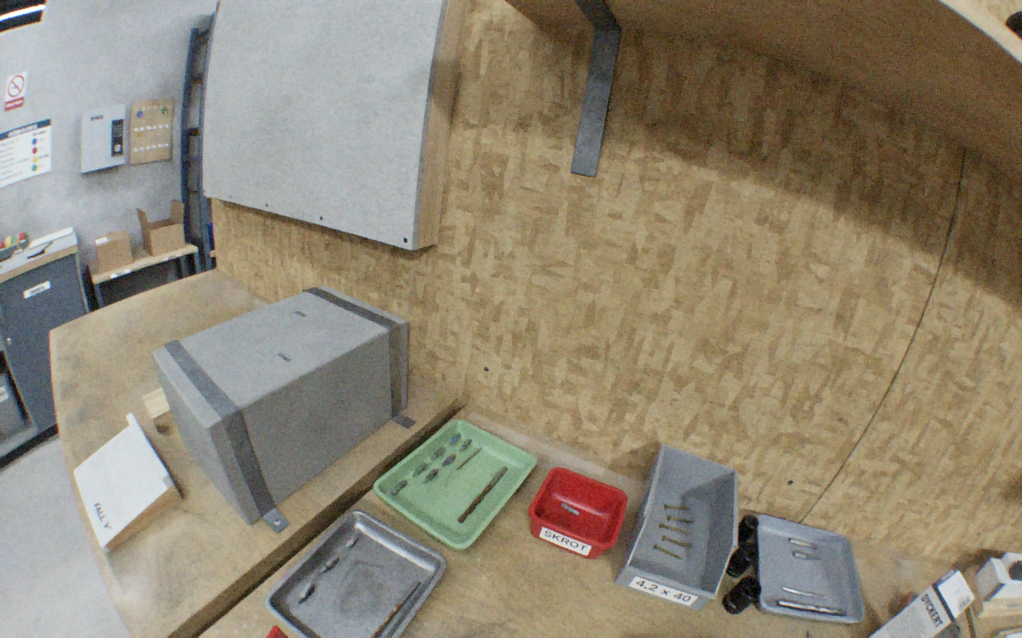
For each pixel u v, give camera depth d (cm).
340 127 48.1
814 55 23.3
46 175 82.5
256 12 48.9
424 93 40.9
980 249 22.2
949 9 6.5
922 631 15.5
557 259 47.2
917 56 13.2
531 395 55.7
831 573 34.0
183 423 32.4
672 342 44.2
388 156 46.1
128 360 48.2
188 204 183.8
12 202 63.6
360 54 42.7
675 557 38.1
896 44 13.8
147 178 151.4
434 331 59.9
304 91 49.1
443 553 36.2
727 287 39.3
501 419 58.7
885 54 16.1
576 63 37.9
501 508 40.7
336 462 44.4
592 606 32.5
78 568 51.6
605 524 42.5
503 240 49.5
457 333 58.0
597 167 41.2
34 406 74.2
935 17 8.1
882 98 23.6
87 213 118.3
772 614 30.4
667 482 48.3
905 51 13.8
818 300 34.8
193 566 24.9
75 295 95.1
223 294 79.3
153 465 29.3
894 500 34.8
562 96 40.0
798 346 37.3
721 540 36.3
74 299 94.9
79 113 89.2
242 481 30.7
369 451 47.5
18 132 52.1
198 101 163.2
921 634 15.4
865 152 27.3
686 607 32.3
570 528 41.5
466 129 46.4
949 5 6.3
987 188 19.5
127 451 30.6
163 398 40.8
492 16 39.4
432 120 43.6
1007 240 19.3
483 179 47.8
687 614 31.6
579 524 42.2
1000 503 23.5
